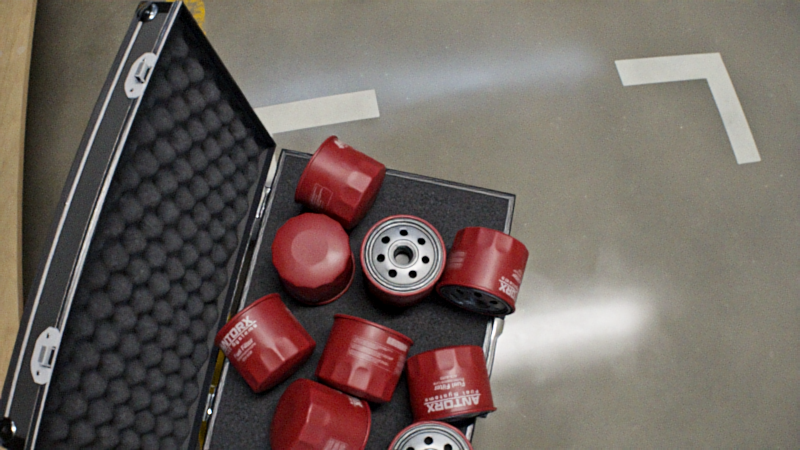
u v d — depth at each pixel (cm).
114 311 66.5
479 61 112.0
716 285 100.5
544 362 96.9
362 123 108.2
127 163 64.0
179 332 79.2
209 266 83.6
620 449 92.9
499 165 106.2
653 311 99.2
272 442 76.6
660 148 107.6
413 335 88.2
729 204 104.7
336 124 108.1
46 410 52.7
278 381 81.7
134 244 66.9
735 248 102.4
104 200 58.1
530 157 106.7
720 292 100.1
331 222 84.3
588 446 93.1
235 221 88.3
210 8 115.2
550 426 94.1
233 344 78.9
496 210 93.5
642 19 115.6
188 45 70.8
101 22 114.6
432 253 83.0
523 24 114.5
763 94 111.5
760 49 114.6
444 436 76.4
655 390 95.5
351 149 87.2
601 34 114.3
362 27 113.8
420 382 78.4
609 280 100.7
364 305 89.4
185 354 80.5
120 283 65.6
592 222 103.5
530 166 106.2
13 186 79.9
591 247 102.3
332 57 111.9
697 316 99.0
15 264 76.8
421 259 83.7
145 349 72.7
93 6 115.8
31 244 101.6
